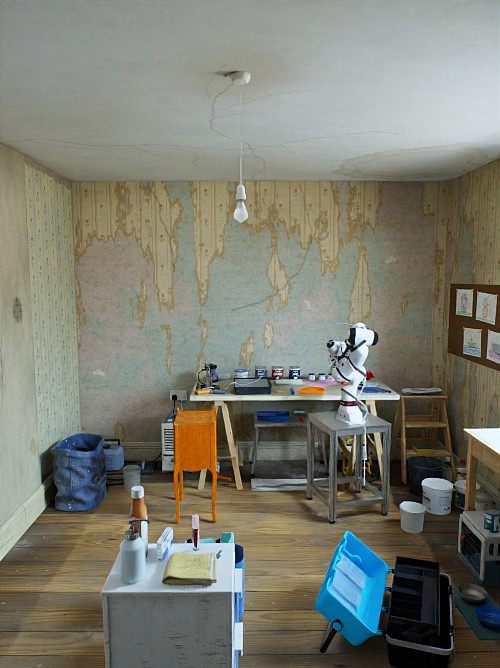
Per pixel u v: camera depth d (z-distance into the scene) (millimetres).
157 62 1965
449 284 4433
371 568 2743
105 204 4437
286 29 1704
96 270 4502
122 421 4660
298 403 4655
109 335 4569
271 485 4078
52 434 3943
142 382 4620
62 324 4174
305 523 3497
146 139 3071
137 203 4439
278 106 2482
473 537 3061
